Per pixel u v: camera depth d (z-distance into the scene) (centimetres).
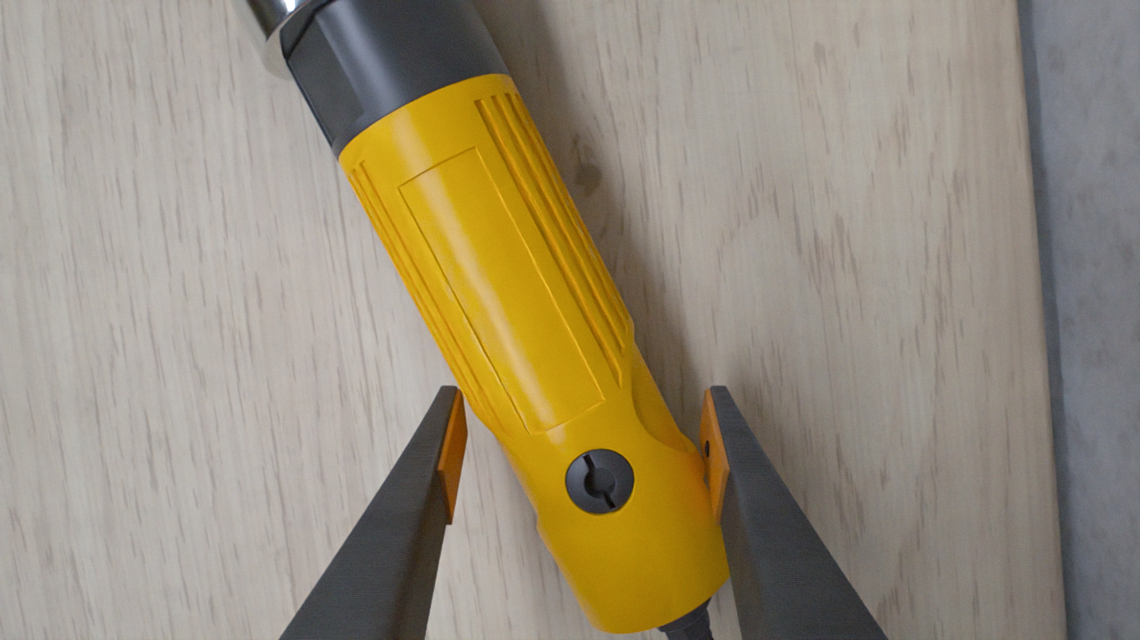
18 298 18.1
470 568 18.5
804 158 17.3
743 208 17.5
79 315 18.1
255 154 17.7
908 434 17.8
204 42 17.4
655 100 17.3
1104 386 16.5
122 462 18.5
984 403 17.7
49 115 17.7
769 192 17.4
